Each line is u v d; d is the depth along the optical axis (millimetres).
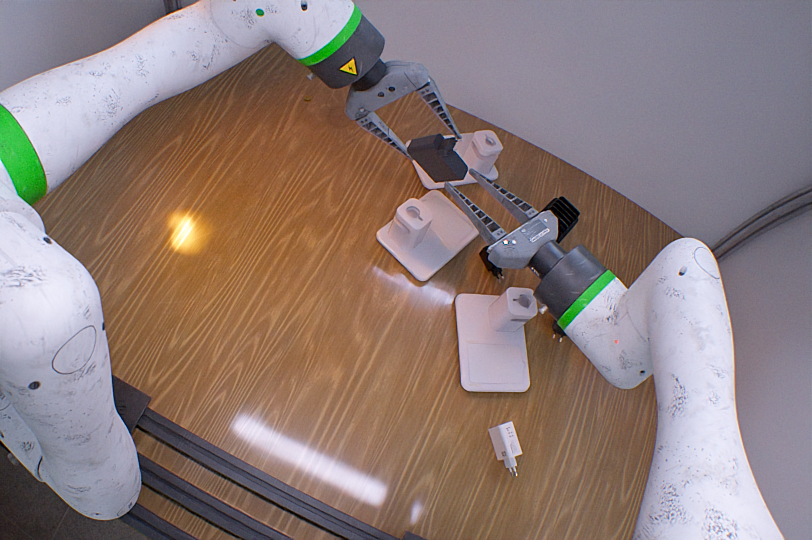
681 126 847
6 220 321
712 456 277
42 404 345
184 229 1066
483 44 1008
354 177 1129
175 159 1139
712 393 314
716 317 348
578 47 864
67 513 1642
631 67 815
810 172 739
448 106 1232
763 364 750
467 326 974
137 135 1168
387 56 1189
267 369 955
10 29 831
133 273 1024
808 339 670
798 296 720
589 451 901
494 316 955
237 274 1028
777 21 598
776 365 714
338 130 1183
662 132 902
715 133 793
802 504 580
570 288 547
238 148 1154
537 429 919
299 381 947
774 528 236
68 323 299
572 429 919
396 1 1017
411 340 984
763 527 233
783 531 586
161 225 1069
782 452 635
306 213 1088
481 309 989
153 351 962
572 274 546
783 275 771
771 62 636
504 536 840
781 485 614
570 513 854
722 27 628
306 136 1173
